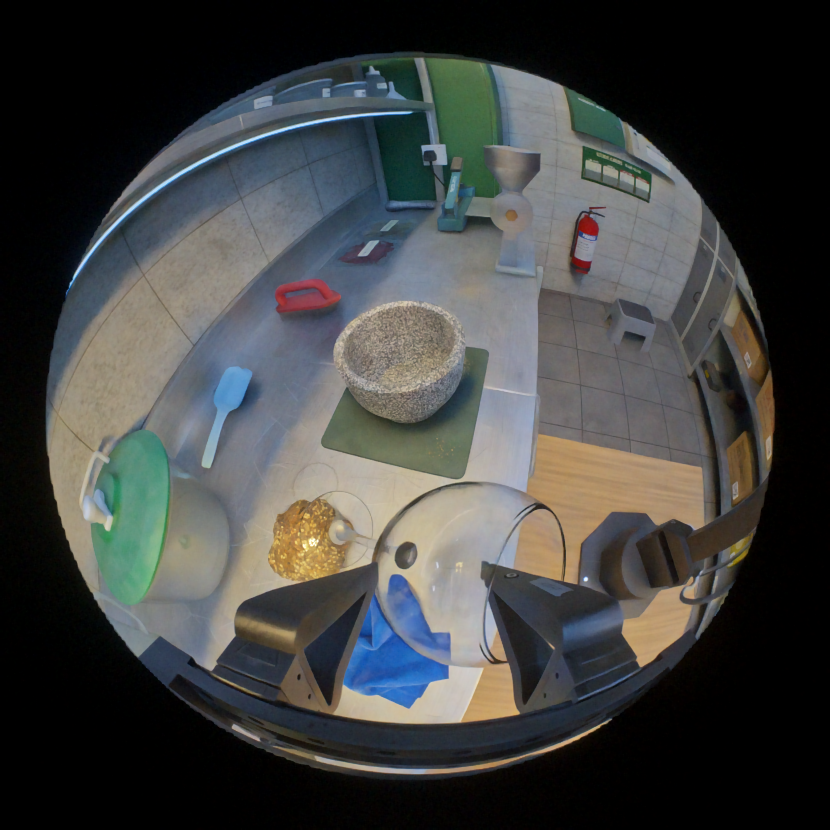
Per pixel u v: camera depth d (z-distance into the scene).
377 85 0.398
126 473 0.238
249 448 0.448
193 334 0.474
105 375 0.289
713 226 0.604
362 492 0.385
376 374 0.444
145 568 0.186
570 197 1.298
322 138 0.593
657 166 0.646
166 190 0.264
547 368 1.565
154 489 0.233
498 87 0.745
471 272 0.635
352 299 0.630
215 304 0.508
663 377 1.417
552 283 1.918
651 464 0.460
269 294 0.638
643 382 1.421
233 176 0.404
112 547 0.183
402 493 0.378
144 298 0.335
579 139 0.896
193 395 0.488
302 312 0.635
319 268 0.752
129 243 0.249
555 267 1.794
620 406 1.364
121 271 0.260
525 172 0.384
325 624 0.069
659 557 0.267
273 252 0.626
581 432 1.325
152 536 0.205
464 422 0.416
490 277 0.616
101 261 0.198
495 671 0.324
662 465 0.452
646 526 0.334
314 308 0.585
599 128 0.674
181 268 0.394
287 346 0.574
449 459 0.389
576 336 1.676
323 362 0.529
